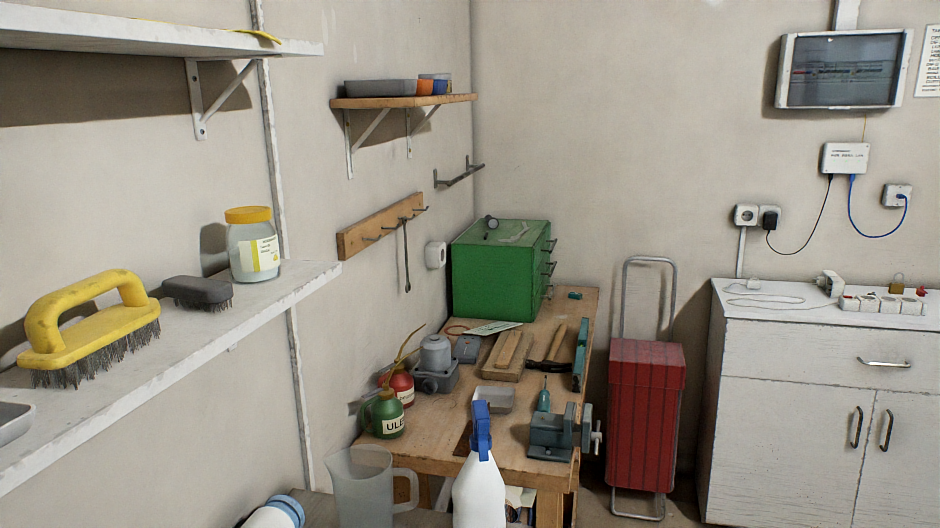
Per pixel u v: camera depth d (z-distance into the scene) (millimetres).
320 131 1166
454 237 2124
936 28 1846
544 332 1906
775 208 2065
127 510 747
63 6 629
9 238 586
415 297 1754
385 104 1164
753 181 2100
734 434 2005
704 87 2056
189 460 852
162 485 803
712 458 2048
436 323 1968
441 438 1345
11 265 590
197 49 654
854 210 2046
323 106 1172
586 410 1279
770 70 1992
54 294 546
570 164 2242
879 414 1869
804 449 1959
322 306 1209
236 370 947
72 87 644
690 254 2224
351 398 1364
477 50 2210
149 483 780
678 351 2152
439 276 1974
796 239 2118
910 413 1845
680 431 2429
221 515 929
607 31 2083
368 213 1403
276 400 1063
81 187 661
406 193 1639
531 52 2165
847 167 1987
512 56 2185
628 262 2229
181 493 840
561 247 2339
